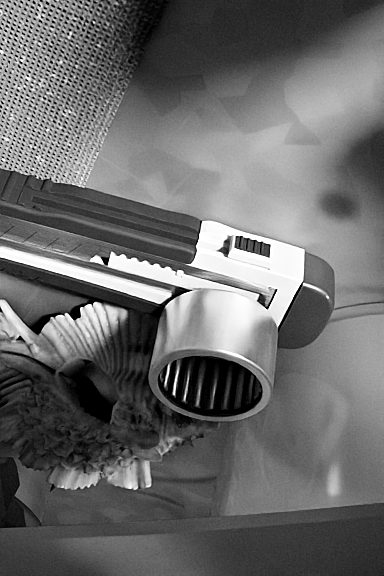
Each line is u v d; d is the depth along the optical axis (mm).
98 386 248
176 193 216
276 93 190
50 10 183
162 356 209
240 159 205
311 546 75
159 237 213
